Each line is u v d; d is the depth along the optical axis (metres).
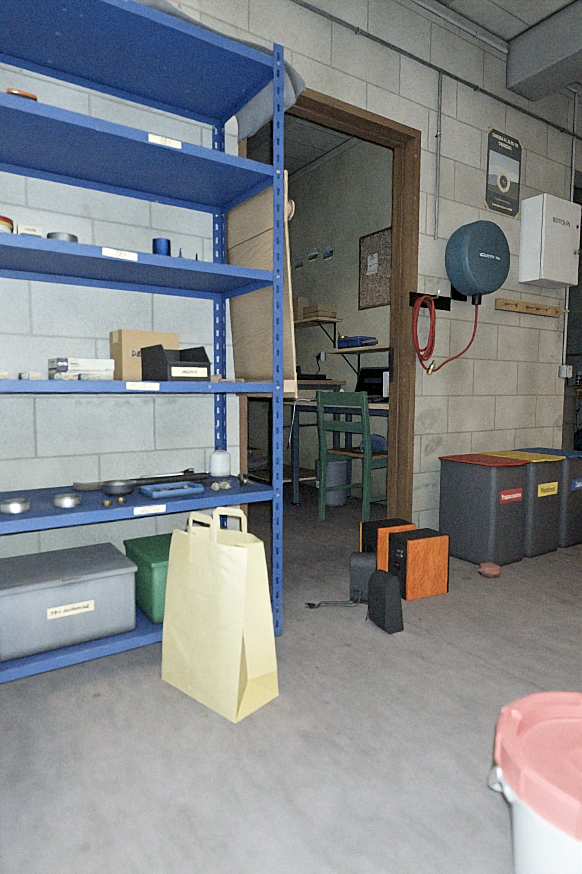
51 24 1.485
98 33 1.522
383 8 2.407
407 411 2.695
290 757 1.207
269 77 1.710
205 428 2.080
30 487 1.753
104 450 1.874
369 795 1.095
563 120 3.218
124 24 1.484
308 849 0.966
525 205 3.034
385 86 2.446
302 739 1.269
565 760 0.856
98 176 1.739
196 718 1.348
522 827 0.837
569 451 2.955
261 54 1.608
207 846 0.971
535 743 0.897
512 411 3.153
